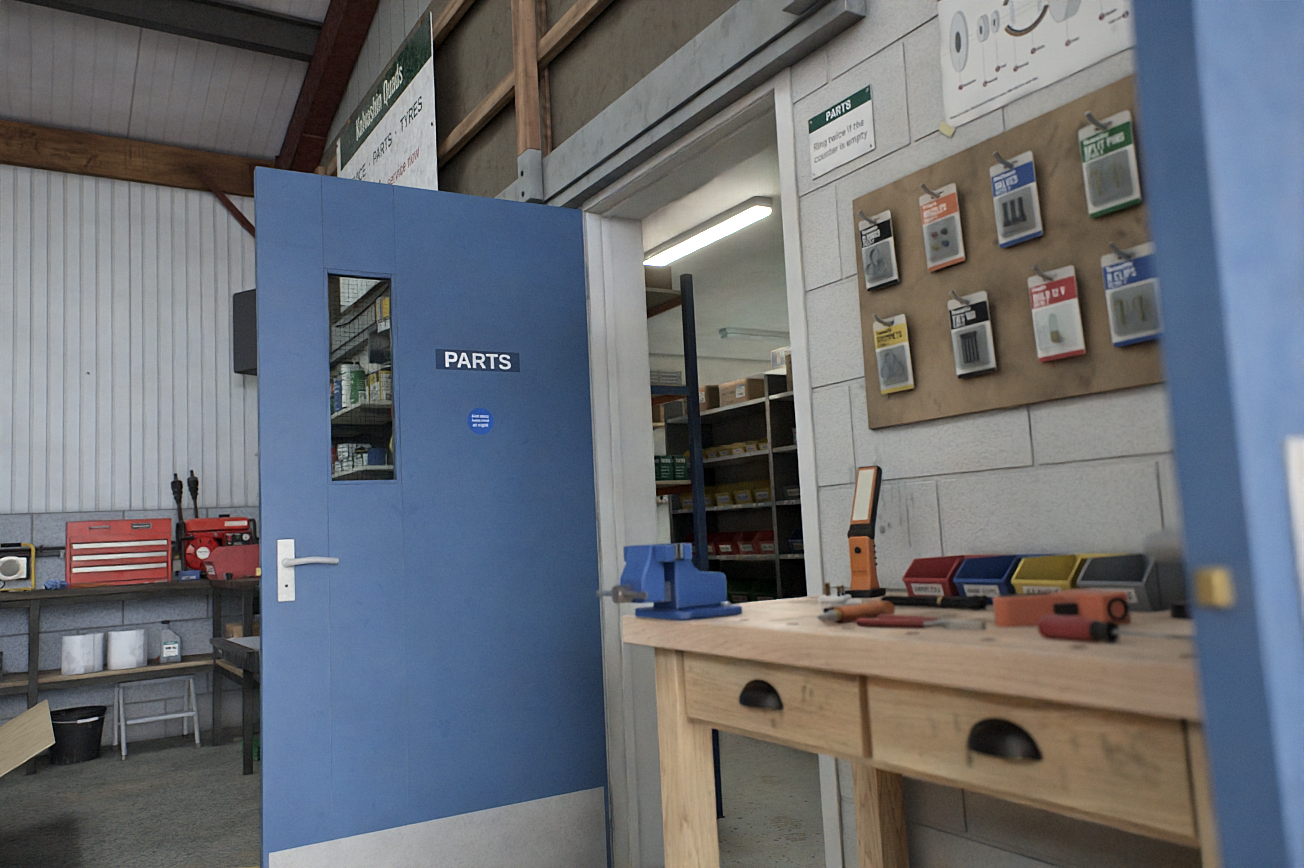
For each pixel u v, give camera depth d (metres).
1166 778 1.005
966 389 1.890
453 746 2.791
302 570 2.645
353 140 5.107
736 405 5.550
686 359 3.842
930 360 1.966
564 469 3.054
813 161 2.279
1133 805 1.034
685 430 6.222
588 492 3.086
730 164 2.871
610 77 3.075
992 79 1.859
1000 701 1.173
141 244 6.389
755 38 2.358
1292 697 0.545
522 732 2.895
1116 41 1.651
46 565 5.763
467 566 2.868
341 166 5.303
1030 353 1.771
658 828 3.116
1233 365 0.554
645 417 3.260
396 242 2.872
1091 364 1.670
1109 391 1.654
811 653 1.371
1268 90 0.604
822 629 1.390
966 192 1.896
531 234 3.089
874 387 2.096
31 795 4.694
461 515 2.876
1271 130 0.601
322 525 2.683
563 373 3.089
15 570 5.446
